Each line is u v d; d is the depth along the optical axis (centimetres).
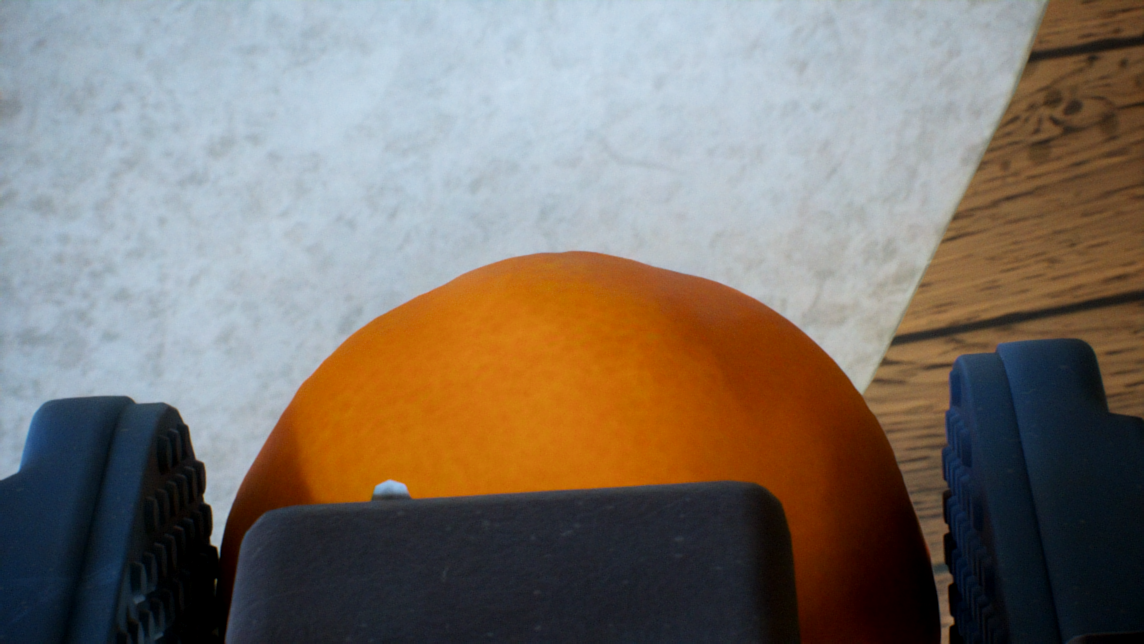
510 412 25.2
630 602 17.8
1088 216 145.6
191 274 33.6
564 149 34.7
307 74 32.9
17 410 33.5
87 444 24.9
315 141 33.3
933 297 144.3
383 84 33.3
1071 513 23.1
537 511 18.6
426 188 34.2
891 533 26.0
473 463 25.1
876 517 25.9
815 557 25.3
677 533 18.3
